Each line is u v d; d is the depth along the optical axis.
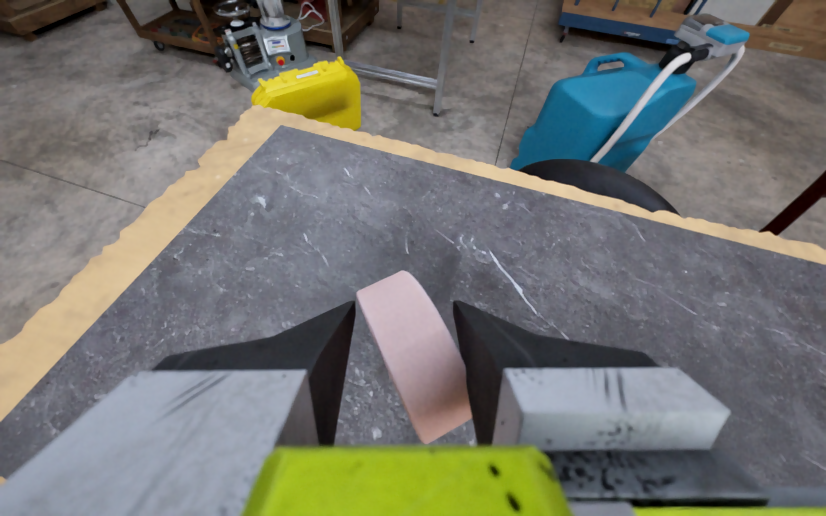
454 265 0.303
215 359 0.070
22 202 1.504
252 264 0.295
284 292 0.280
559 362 0.068
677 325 0.276
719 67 2.534
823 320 0.284
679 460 0.054
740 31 0.901
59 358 0.245
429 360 0.099
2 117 1.854
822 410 0.241
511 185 0.367
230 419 0.052
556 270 0.304
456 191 0.358
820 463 0.222
